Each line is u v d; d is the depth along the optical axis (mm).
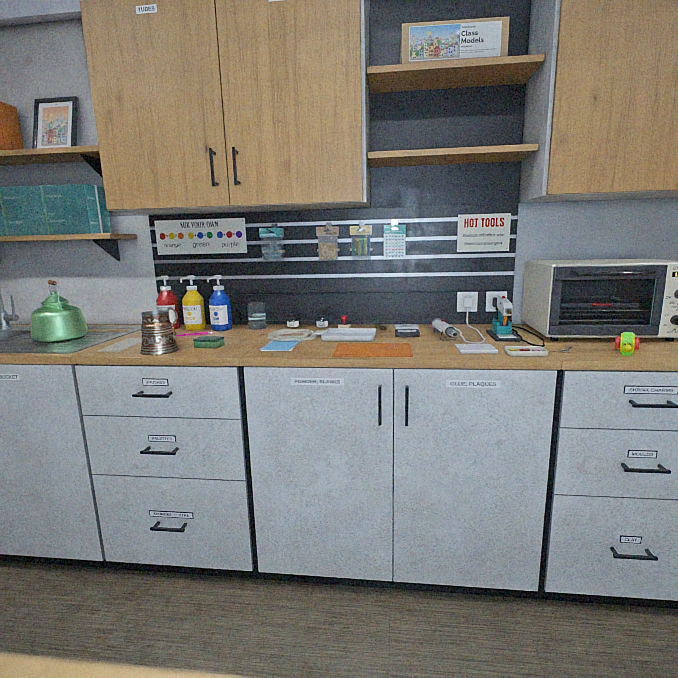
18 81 1955
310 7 1459
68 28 1880
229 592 1652
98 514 1674
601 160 1454
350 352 1470
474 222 1830
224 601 1611
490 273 1885
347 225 1899
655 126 1415
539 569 1484
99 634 1485
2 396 1590
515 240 1830
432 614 1533
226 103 1556
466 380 1372
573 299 1754
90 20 1550
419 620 1510
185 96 1567
